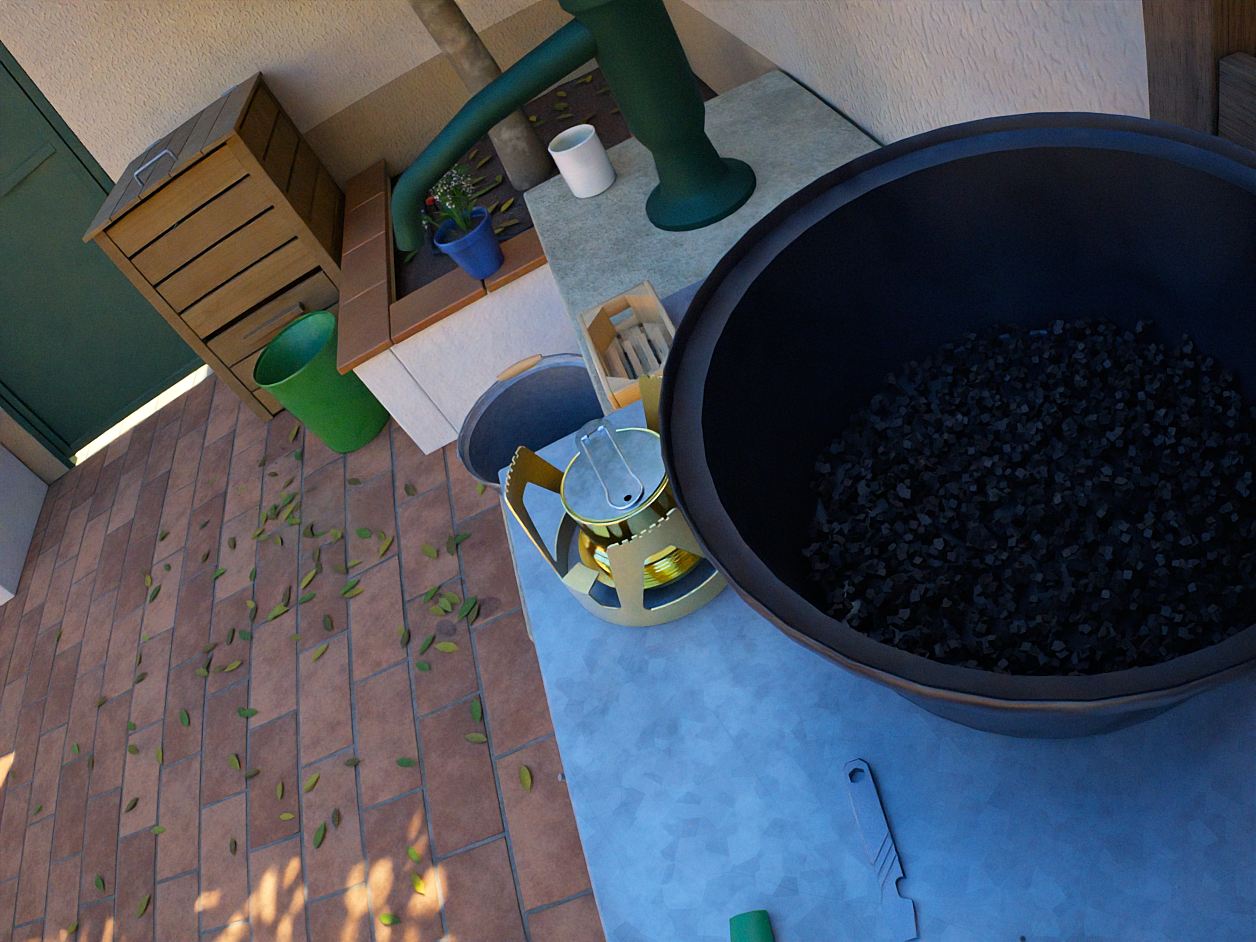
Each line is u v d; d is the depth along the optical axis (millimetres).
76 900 1550
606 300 1034
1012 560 359
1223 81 376
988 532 372
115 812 1679
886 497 399
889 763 328
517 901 1227
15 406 2686
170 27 2044
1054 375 388
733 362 374
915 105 967
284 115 2291
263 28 2137
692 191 1158
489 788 1380
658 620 415
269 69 2225
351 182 2497
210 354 2248
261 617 1897
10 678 2223
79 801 1751
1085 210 374
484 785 1387
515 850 1287
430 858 1332
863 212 397
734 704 374
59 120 2104
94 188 2286
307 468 2204
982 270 418
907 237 408
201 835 1547
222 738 1697
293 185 2125
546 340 1886
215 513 2263
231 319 2202
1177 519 312
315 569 1916
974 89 798
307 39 2199
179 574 2153
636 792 365
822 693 360
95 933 1471
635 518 394
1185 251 345
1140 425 347
